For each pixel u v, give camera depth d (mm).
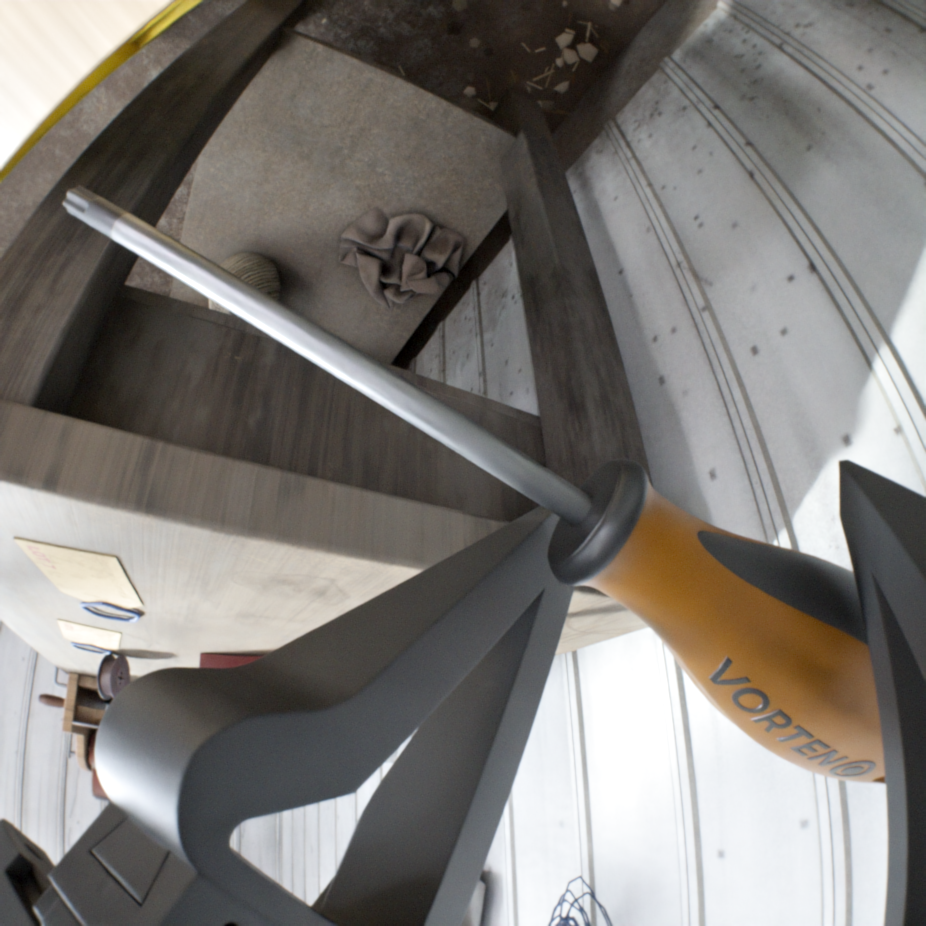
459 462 385
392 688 54
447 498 365
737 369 406
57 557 226
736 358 409
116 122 277
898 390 278
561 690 503
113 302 283
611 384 431
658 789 373
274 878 1175
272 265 793
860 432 303
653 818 367
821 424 331
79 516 187
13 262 204
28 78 157
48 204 227
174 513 194
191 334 312
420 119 607
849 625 61
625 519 63
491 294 844
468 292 927
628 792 397
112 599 290
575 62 672
